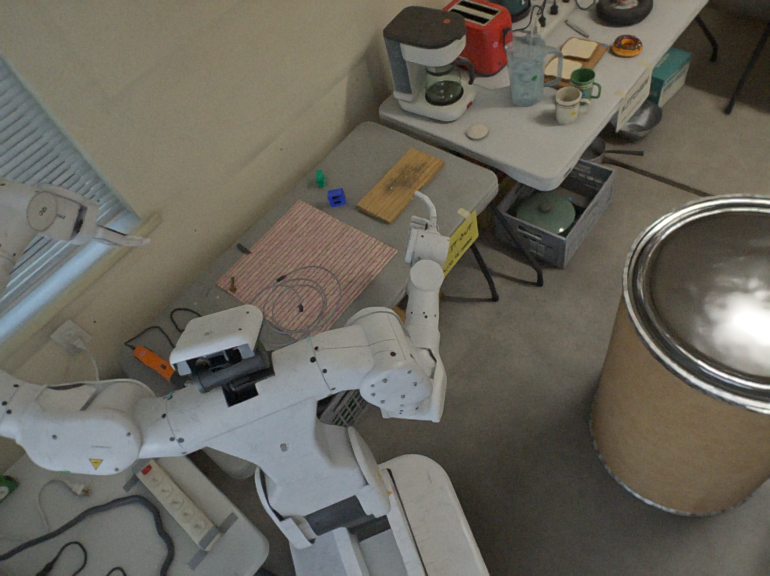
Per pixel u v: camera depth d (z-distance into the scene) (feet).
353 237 6.046
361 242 5.986
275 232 6.311
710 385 3.978
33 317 5.142
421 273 4.330
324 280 5.802
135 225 5.559
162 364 5.376
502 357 7.598
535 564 6.177
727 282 4.358
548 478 6.639
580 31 7.180
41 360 5.417
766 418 3.974
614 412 5.609
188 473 4.936
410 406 3.519
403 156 6.509
